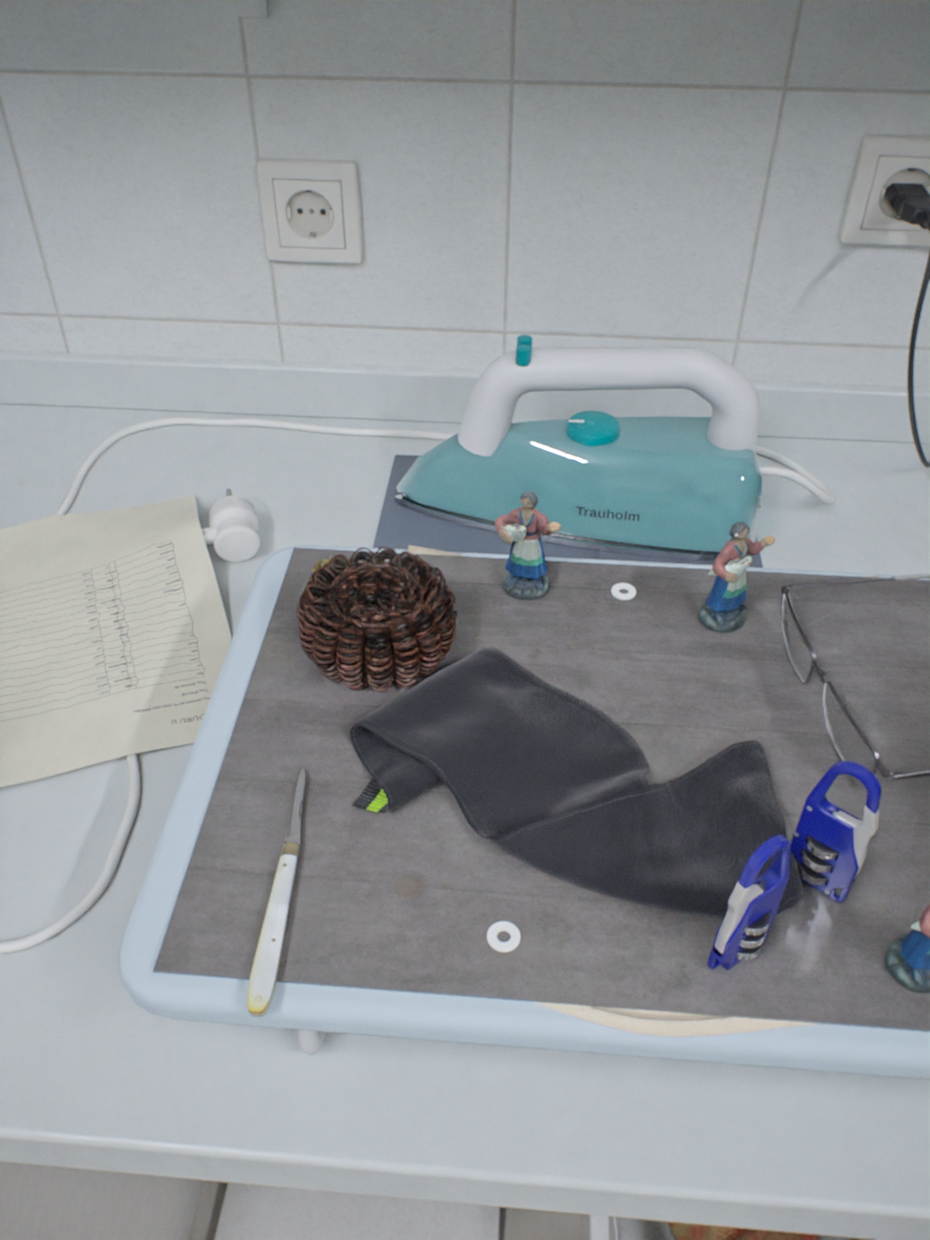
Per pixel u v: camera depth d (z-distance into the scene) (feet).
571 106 2.559
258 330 3.028
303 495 2.846
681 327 2.915
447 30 2.471
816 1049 1.381
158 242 2.877
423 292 2.910
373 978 1.440
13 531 2.700
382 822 1.641
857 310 2.841
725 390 2.436
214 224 2.830
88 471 2.935
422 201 2.743
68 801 2.055
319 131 2.647
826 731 1.786
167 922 1.516
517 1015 1.411
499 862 1.584
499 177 2.686
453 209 2.750
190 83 2.596
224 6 2.476
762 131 2.561
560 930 1.497
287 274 2.908
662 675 1.888
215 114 2.640
